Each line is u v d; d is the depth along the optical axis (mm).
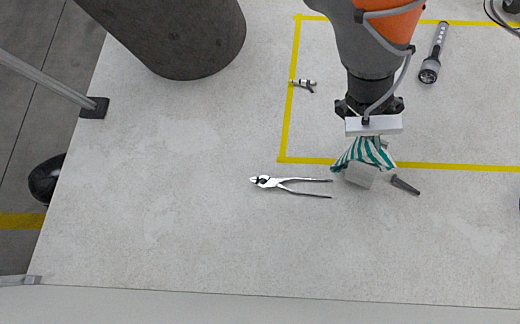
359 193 724
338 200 719
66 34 1733
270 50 839
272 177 734
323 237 694
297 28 860
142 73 815
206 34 701
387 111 533
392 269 675
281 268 674
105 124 772
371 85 431
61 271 670
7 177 1489
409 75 819
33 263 674
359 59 381
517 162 750
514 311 633
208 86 805
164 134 765
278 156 750
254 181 695
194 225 700
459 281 669
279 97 797
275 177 734
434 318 528
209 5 661
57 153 1527
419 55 837
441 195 724
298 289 662
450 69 825
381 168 628
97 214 706
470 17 876
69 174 733
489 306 655
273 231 698
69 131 1561
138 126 771
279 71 820
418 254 685
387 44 335
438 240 694
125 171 736
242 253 683
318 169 741
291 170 740
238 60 829
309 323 451
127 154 749
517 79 817
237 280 667
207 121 776
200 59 747
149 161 744
